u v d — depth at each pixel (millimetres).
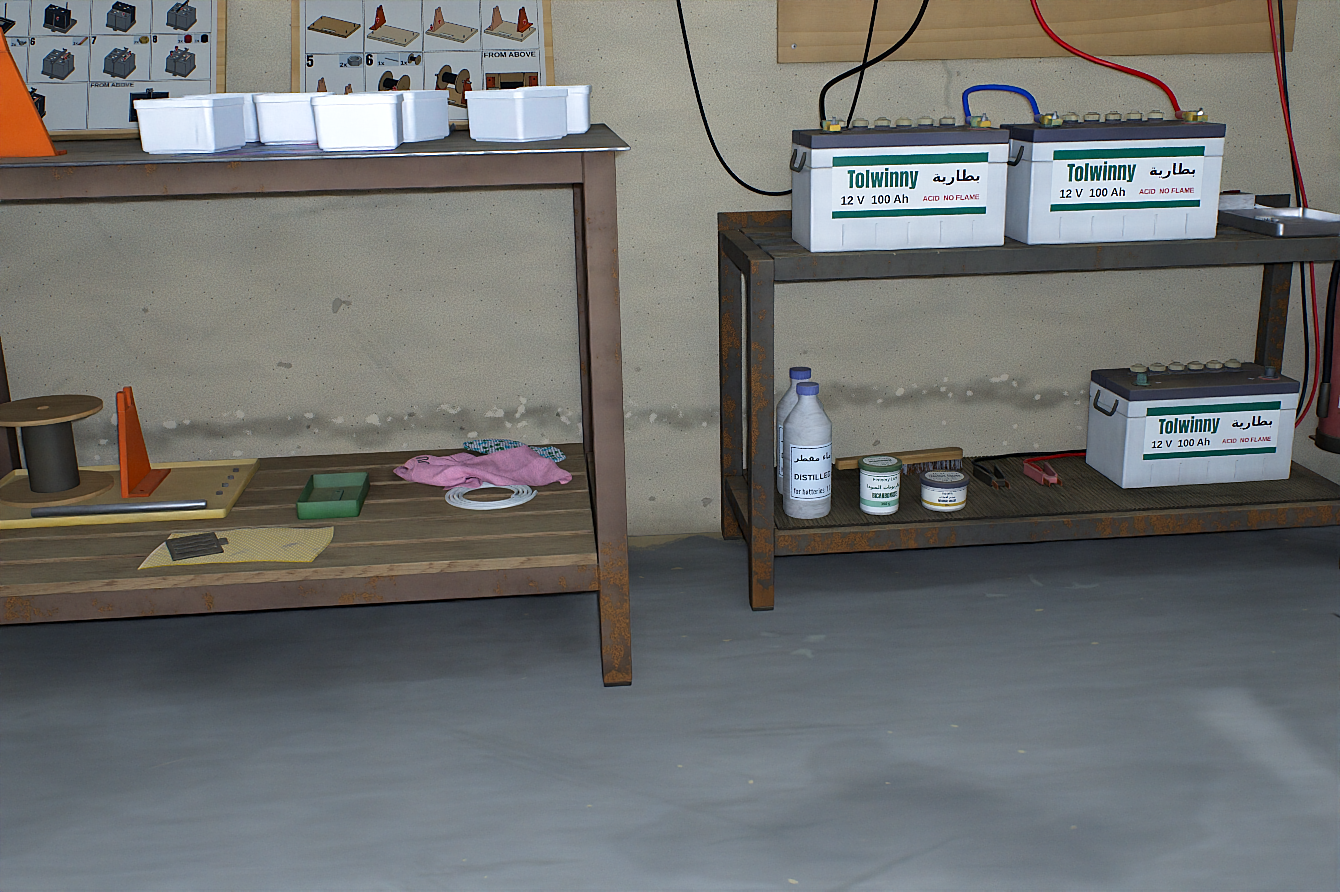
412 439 2655
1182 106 2626
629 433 2696
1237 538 2676
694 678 2125
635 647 2241
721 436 2678
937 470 2472
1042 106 2599
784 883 1595
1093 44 2558
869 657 2185
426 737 1958
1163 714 1979
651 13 2480
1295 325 2775
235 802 1796
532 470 2424
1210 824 1697
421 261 2562
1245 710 1985
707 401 2694
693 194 2578
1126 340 2747
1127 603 2375
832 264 2219
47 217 2473
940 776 1823
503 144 1953
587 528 2146
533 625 2336
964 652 2196
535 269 2588
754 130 2557
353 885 1609
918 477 2618
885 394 2728
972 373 2734
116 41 2313
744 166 2574
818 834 1694
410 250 2554
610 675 2094
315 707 2056
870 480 2394
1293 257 2296
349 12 2359
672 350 2658
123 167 1821
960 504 2422
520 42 2370
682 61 2509
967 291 2685
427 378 2625
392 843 1694
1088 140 2235
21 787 1845
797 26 2495
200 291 2536
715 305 2642
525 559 2031
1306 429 2842
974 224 2253
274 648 2267
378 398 2626
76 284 2510
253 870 1644
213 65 2316
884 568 2560
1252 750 1873
